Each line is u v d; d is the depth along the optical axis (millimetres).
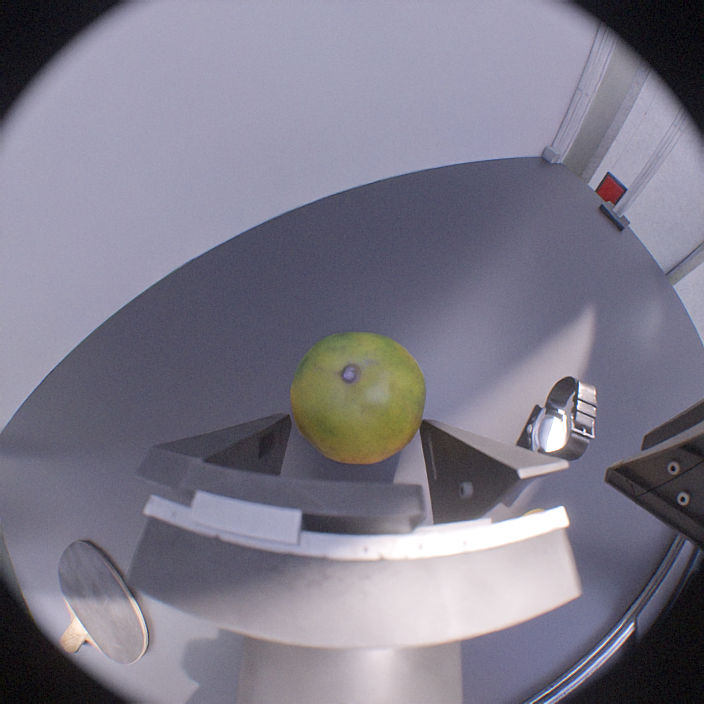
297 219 252
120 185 130
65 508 142
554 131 265
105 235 155
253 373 193
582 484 140
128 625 91
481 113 215
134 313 224
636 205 402
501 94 188
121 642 76
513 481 52
